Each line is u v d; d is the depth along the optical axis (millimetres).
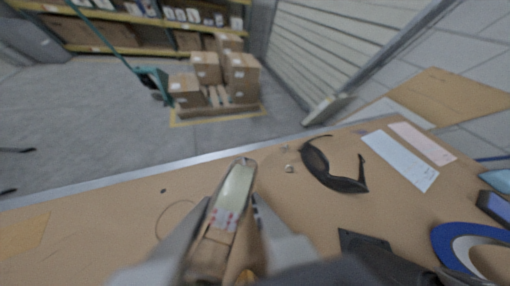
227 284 133
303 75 1720
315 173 229
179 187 186
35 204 147
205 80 1518
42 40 1402
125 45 1856
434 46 740
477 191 289
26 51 1367
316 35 1375
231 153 239
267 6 2209
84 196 160
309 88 1665
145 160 971
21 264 119
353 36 1064
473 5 608
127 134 1089
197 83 1146
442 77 736
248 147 255
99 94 1338
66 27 1518
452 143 771
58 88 1292
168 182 187
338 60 1222
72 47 1643
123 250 136
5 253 121
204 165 214
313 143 297
